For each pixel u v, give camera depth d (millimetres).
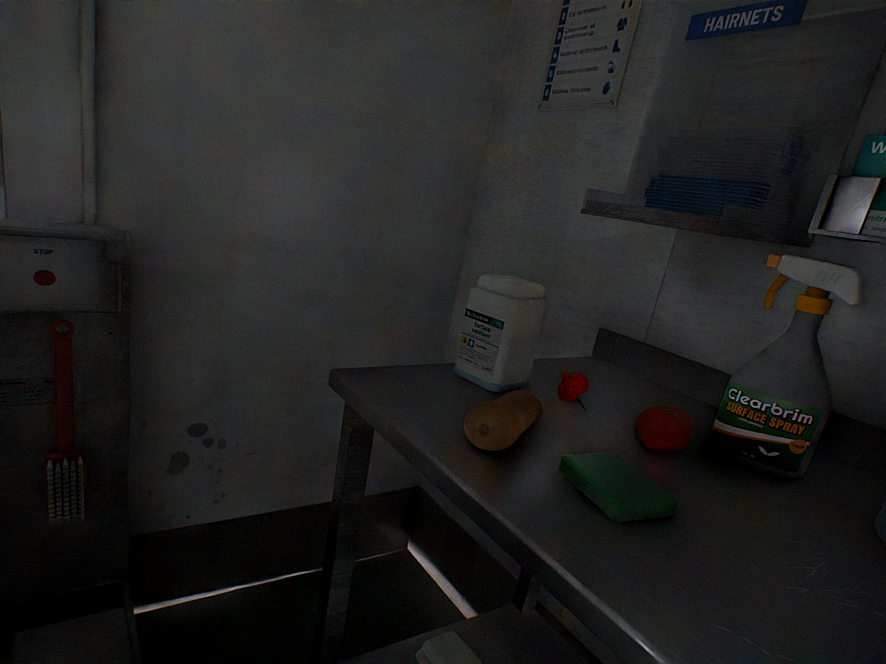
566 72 1106
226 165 1062
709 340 877
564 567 424
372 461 1488
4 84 863
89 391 1026
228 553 1356
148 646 1207
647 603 397
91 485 1086
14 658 938
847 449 709
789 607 415
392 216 1273
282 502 1388
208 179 1054
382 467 1512
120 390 1053
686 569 443
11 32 847
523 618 1143
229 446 1264
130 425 1136
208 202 1068
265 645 1254
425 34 1168
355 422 779
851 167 715
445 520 1494
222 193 1075
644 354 958
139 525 1219
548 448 628
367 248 1269
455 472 545
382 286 1322
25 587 1089
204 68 989
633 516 496
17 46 856
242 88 1030
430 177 1288
